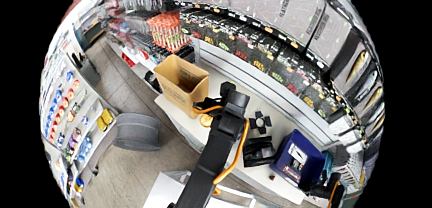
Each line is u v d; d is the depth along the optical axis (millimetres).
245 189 1206
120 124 976
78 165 801
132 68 1840
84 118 784
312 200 897
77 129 720
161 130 1514
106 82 1869
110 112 1217
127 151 1324
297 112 642
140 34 1018
